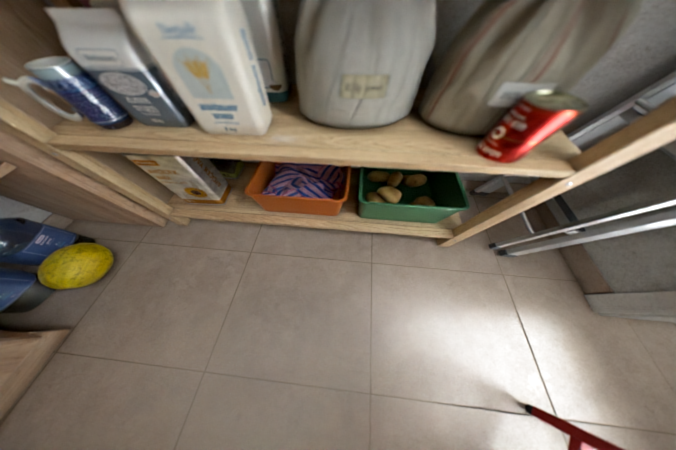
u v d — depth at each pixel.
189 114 0.440
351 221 0.730
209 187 0.678
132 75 0.342
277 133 0.430
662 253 0.535
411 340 0.608
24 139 0.415
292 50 0.502
